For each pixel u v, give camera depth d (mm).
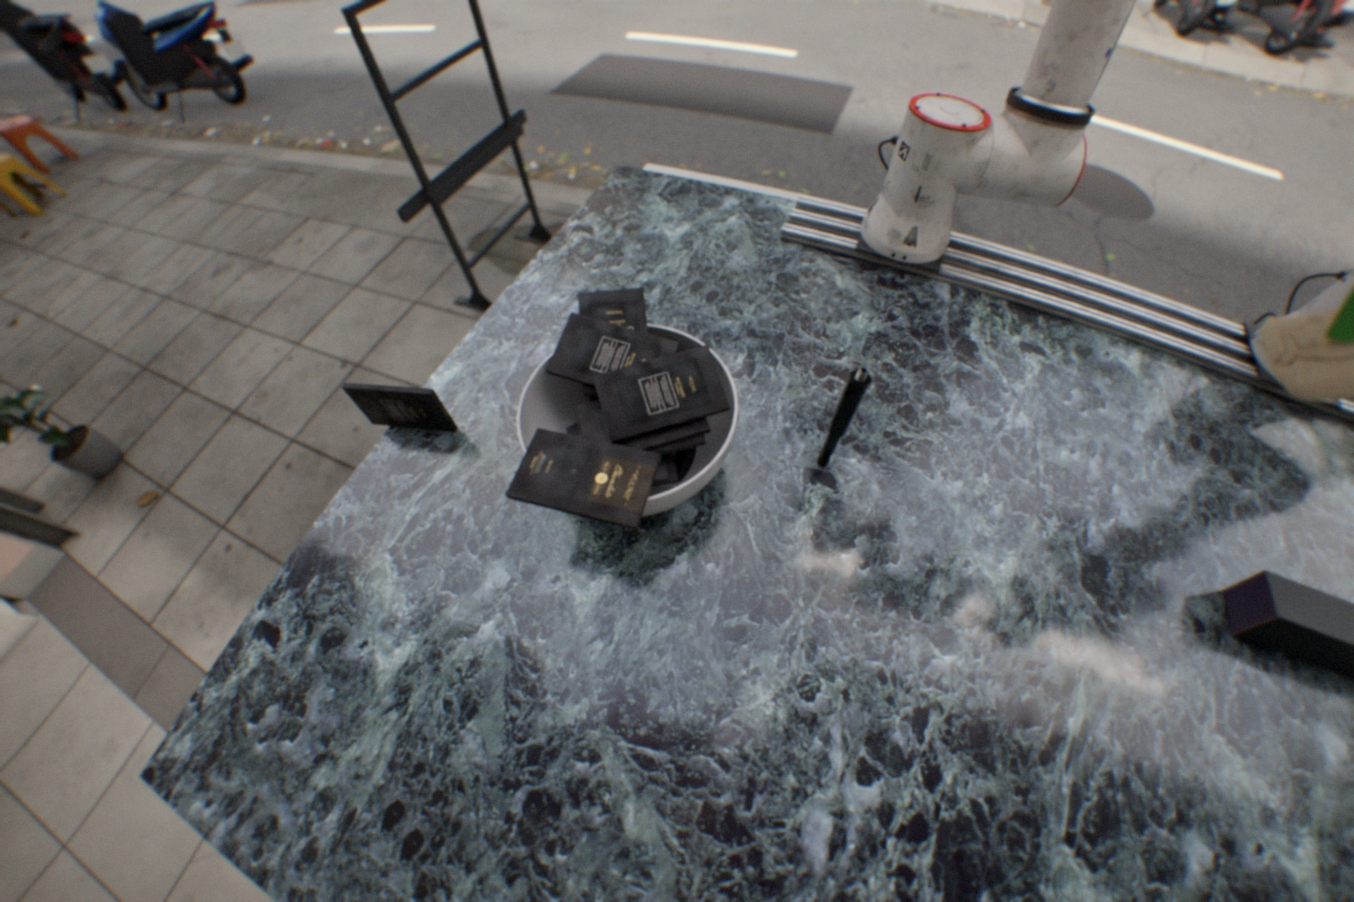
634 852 406
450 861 402
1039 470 589
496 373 690
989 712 454
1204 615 486
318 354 1956
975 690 465
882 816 414
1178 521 546
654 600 523
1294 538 525
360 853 402
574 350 539
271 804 420
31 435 1807
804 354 693
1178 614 489
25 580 1406
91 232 2694
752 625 507
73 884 1019
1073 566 524
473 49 1483
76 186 3098
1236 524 539
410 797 428
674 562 544
